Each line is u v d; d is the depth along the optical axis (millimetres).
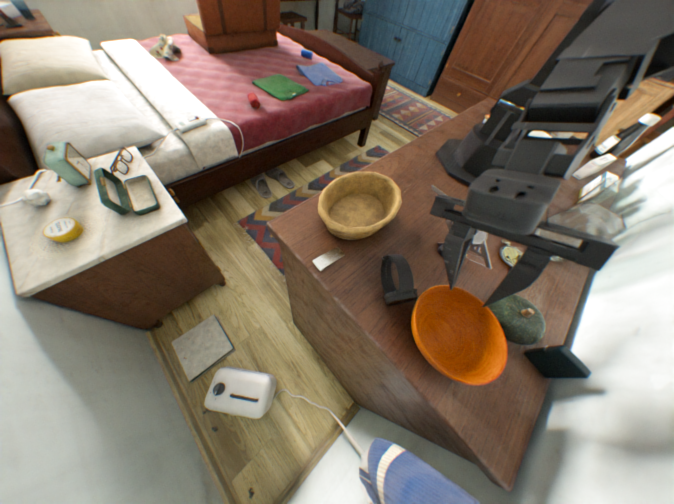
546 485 230
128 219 666
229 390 758
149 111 1162
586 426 242
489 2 1998
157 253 726
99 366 624
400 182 503
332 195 416
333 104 1451
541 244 204
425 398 276
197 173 1132
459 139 641
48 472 379
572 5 1694
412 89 2856
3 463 339
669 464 178
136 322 881
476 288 370
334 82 1534
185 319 1068
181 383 922
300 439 871
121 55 1394
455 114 2634
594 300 371
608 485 195
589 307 368
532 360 309
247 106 1246
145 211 674
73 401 496
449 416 267
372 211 433
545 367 296
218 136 1079
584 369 261
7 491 324
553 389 306
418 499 169
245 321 1092
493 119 480
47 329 552
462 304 318
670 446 184
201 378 946
